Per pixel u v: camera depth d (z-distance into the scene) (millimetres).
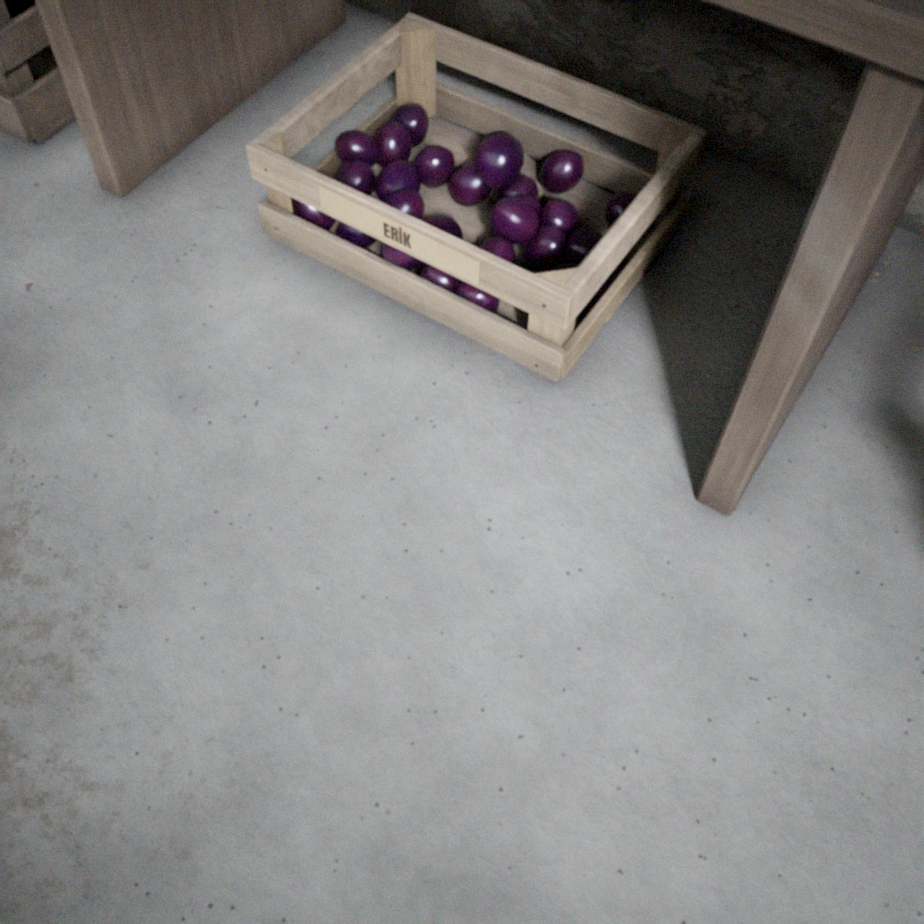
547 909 648
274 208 947
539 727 718
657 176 875
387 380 895
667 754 707
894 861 666
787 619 767
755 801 689
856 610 772
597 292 943
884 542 807
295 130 925
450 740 712
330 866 662
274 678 736
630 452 854
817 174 1029
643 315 943
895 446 861
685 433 866
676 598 777
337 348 916
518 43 1130
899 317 946
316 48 1179
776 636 759
